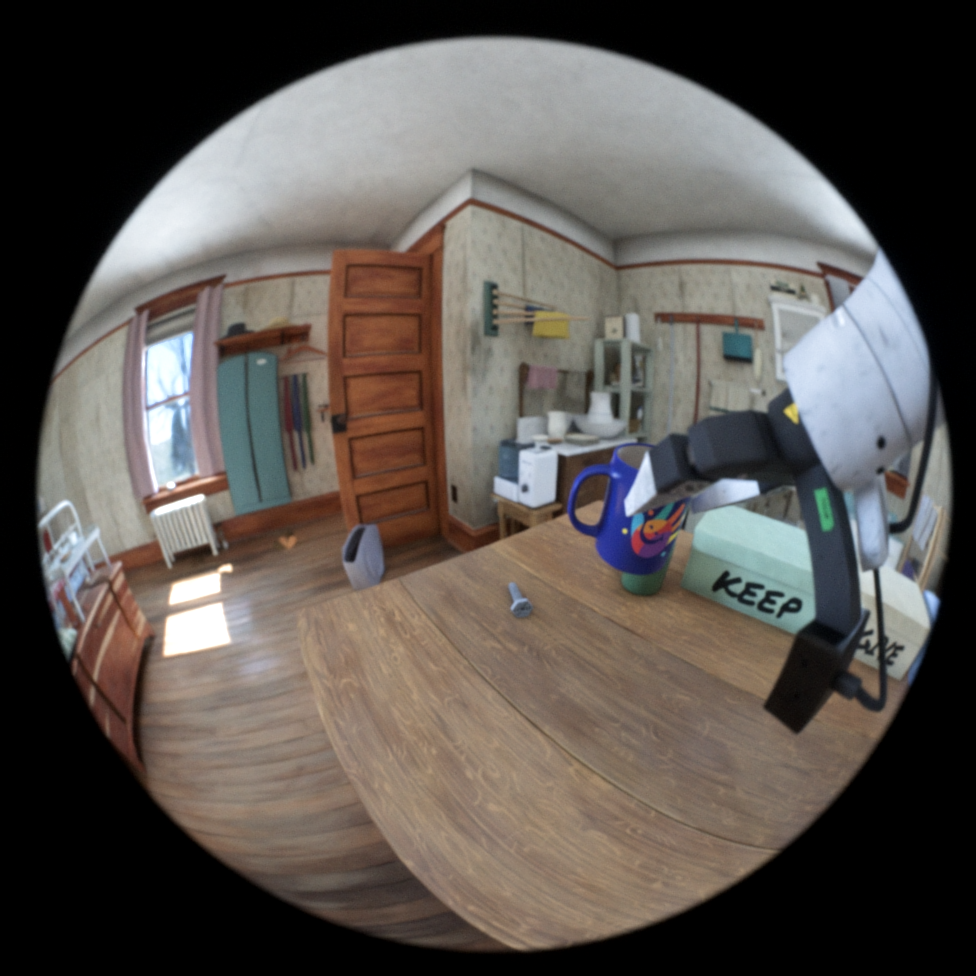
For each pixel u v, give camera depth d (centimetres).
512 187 127.8
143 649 62.2
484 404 169.4
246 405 178.2
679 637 34.6
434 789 17.7
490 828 13.8
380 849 33.8
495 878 8.2
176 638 85.4
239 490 190.0
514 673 32.4
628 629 38.1
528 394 187.4
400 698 28.2
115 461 96.1
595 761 20.1
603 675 30.9
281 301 174.9
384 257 141.6
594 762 20.0
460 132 68.7
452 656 35.1
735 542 36.4
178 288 94.9
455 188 123.6
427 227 158.0
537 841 12.2
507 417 182.2
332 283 130.5
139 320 74.2
